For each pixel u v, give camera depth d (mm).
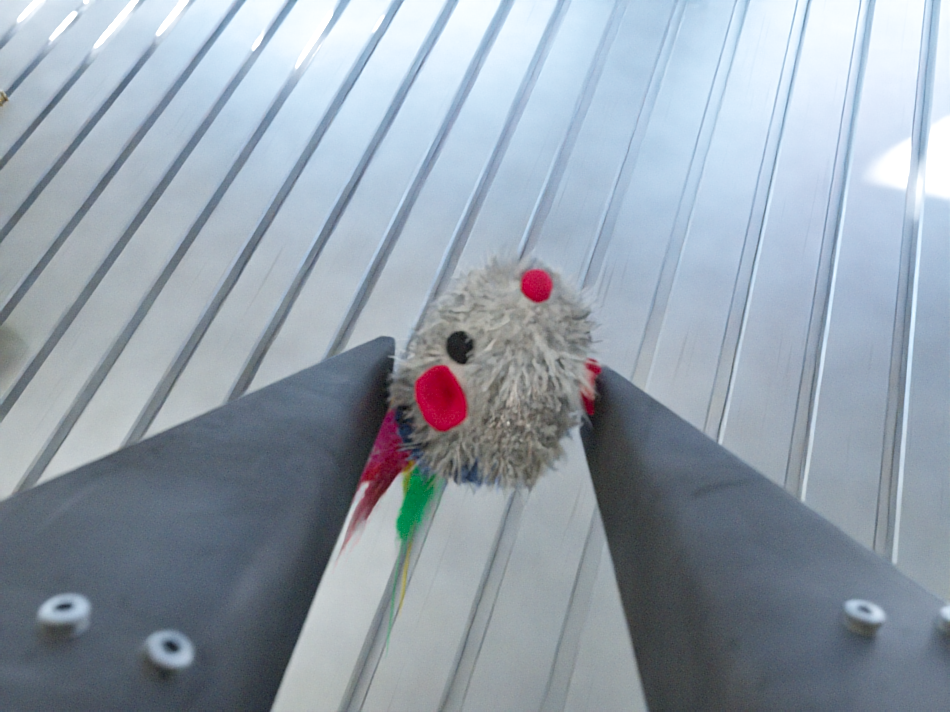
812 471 403
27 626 58
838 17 581
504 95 569
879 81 543
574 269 483
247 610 69
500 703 359
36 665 54
